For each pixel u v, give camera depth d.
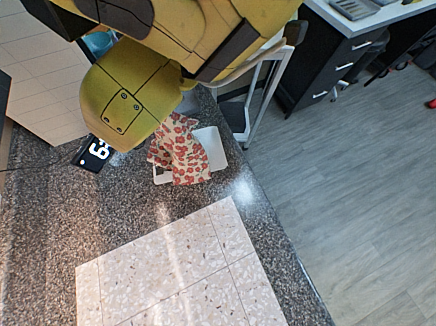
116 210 0.365
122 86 0.093
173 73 0.126
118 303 0.296
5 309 0.247
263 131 1.512
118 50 0.092
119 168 0.407
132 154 0.422
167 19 0.065
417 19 1.354
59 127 0.404
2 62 0.283
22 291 0.274
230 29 0.068
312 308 0.285
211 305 0.291
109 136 0.115
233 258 0.319
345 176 1.313
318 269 1.065
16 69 0.297
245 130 1.262
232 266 0.314
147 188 0.384
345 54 1.014
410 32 1.414
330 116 1.557
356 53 1.059
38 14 0.087
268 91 0.781
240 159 0.405
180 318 0.285
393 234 1.134
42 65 0.306
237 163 0.402
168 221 0.352
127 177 0.397
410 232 1.135
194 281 0.306
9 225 0.292
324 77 1.159
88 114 0.099
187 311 0.288
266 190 1.287
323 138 1.462
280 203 1.243
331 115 1.561
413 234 1.130
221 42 0.074
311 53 1.099
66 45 0.299
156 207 0.365
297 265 0.311
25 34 0.270
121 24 0.066
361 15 0.803
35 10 0.086
